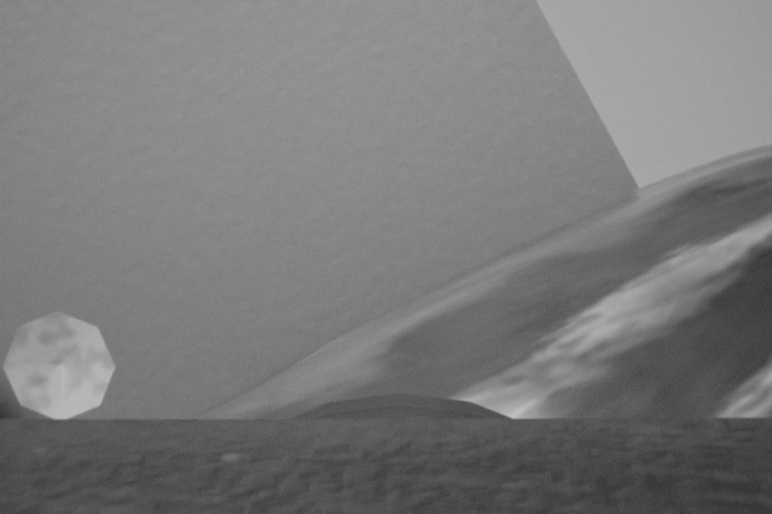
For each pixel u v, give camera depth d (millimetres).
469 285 116
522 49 131
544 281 114
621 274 112
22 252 134
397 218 133
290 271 134
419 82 131
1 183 134
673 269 111
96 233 134
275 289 134
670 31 130
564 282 113
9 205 134
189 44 131
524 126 131
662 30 130
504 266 116
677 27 130
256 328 135
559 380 109
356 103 132
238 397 119
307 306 134
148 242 134
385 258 133
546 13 130
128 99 132
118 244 134
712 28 129
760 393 108
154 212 134
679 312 110
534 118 131
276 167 133
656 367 109
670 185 118
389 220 133
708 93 130
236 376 135
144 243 134
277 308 134
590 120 131
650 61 130
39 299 135
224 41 131
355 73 131
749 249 111
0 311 135
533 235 133
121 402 136
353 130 132
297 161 133
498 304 114
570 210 132
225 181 133
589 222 117
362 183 133
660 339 109
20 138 133
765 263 111
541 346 110
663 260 112
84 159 133
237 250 134
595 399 108
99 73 132
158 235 134
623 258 113
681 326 110
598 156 132
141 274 134
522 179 132
